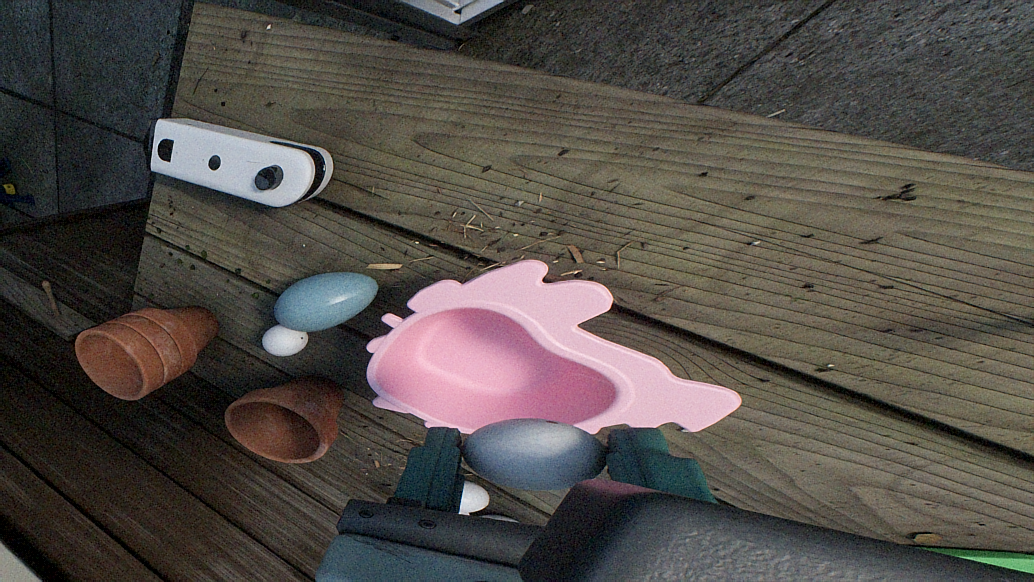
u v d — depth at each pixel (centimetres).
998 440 16.4
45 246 79.1
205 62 25.4
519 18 54.2
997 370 15.3
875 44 41.3
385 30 44.8
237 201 30.7
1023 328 14.4
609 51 51.6
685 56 48.5
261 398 32.7
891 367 16.8
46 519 39.6
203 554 39.7
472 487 33.3
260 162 24.3
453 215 22.7
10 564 33.1
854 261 15.7
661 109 16.0
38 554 37.4
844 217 15.1
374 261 27.3
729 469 22.8
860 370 17.4
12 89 121.1
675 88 50.4
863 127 44.6
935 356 16.0
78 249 81.4
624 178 17.9
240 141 24.3
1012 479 16.9
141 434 49.7
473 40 58.1
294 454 36.6
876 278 15.6
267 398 32.3
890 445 18.4
